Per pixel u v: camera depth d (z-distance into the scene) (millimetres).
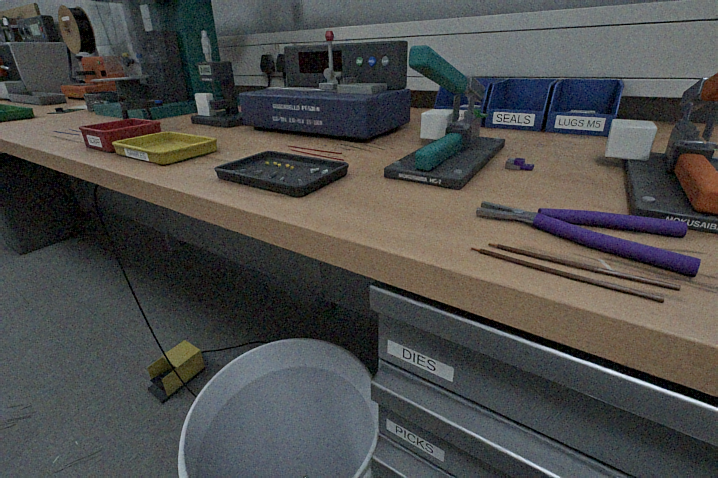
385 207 363
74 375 1338
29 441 1110
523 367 257
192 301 1725
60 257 2153
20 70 1524
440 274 264
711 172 320
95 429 1139
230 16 1285
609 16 688
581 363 233
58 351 1452
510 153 536
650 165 421
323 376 845
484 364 306
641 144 433
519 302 237
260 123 735
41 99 1330
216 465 739
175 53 1034
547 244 286
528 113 668
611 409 258
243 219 377
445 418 321
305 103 653
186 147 547
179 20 1013
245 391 806
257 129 761
